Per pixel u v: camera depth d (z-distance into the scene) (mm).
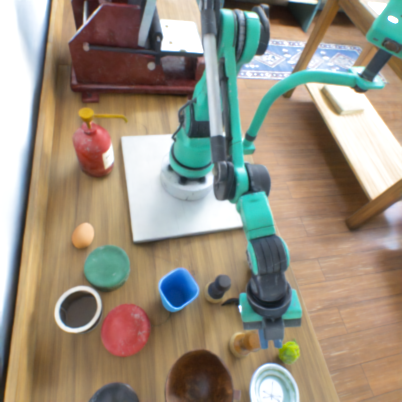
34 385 481
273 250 304
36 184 599
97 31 721
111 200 689
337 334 1459
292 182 1947
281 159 2043
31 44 752
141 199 683
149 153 761
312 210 1850
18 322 464
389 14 435
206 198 717
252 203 335
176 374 493
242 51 370
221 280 528
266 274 313
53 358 505
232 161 356
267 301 339
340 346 1430
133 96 892
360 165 1826
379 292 1626
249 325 373
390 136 2041
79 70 801
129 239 645
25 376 455
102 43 749
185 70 950
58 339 521
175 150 624
